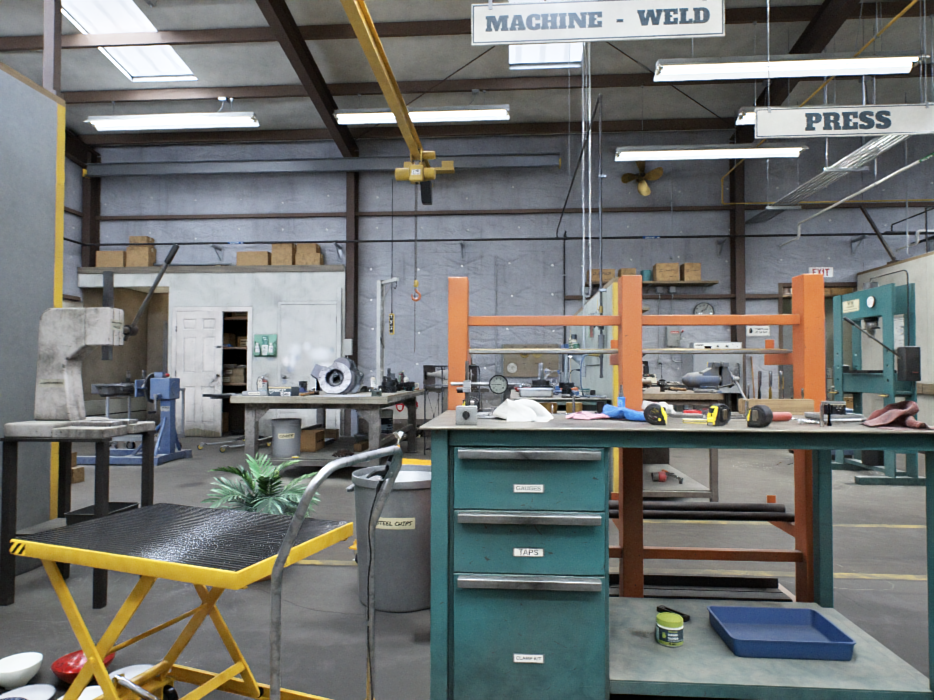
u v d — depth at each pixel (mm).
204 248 10113
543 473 1727
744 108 6899
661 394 4432
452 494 1762
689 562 3347
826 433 1675
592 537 1713
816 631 2034
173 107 9110
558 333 9671
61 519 3029
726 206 9468
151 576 1346
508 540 1730
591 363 5459
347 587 2949
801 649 1836
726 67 5908
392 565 2632
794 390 2471
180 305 9815
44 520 3287
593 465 1718
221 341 9637
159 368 11790
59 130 3397
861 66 5804
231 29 7381
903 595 2862
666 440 1705
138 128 8812
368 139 9954
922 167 9338
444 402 9137
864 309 6134
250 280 9743
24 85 3155
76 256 9927
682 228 9572
